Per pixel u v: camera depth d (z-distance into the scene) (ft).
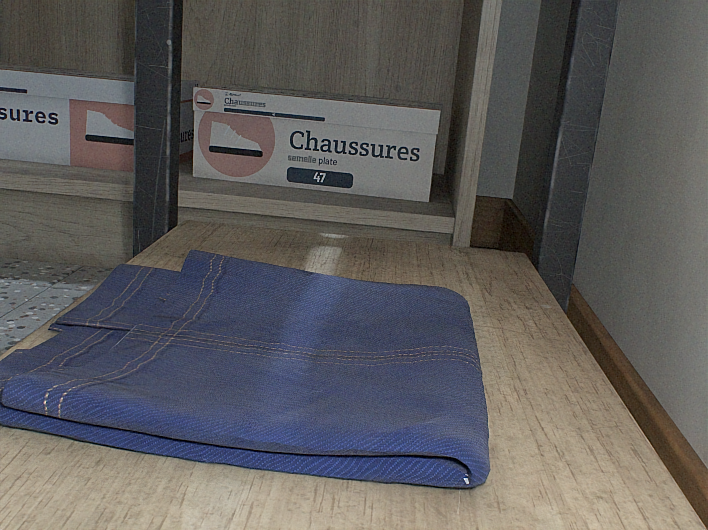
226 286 1.382
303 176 3.335
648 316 1.820
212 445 0.887
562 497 0.879
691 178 1.640
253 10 4.024
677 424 1.577
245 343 1.174
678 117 1.757
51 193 3.198
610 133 2.327
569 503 0.868
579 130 1.876
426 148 3.235
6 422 0.900
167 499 0.807
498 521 0.821
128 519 0.768
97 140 3.358
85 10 4.092
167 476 0.850
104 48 4.137
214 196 3.058
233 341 1.177
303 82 4.102
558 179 1.911
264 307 1.328
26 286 2.949
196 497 0.815
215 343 1.163
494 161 4.153
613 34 1.813
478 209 4.186
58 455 0.872
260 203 3.051
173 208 2.038
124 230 3.215
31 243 3.264
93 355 1.112
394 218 3.025
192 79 4.144
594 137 1.878
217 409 0.894
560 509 0.854
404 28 3.989
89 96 3.304
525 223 3.527
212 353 1.124
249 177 3.368
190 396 0.934
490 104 4.075
